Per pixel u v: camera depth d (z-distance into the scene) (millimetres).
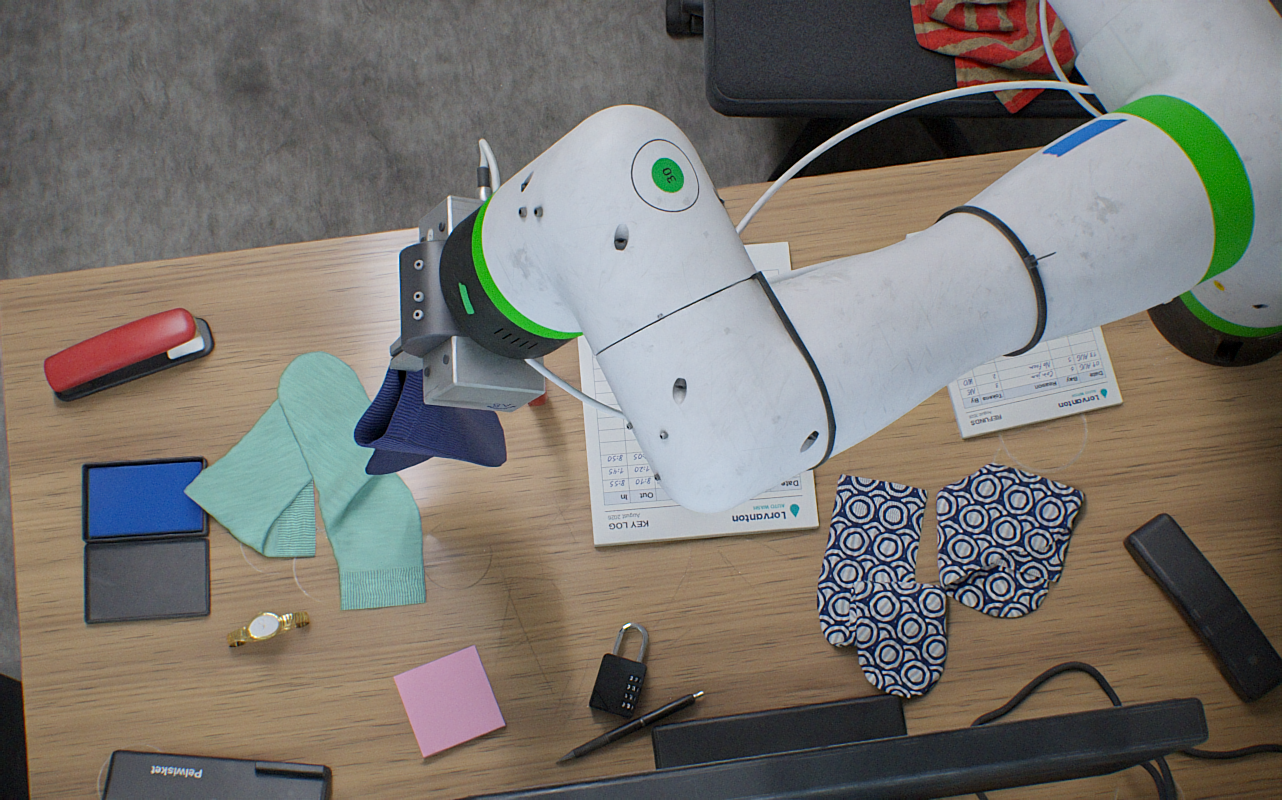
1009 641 1859
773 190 1346
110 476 1882
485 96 2783
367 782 1828
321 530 1884
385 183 2752
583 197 1151
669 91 2784
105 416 1910
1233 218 1292
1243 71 1323
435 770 1831
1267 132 1304
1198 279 1310
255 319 1934
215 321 1933
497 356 1320
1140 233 1259
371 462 1747
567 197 1156
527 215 1187
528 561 1877
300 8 2814
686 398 1148
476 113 2776
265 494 1886
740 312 1156
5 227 2736
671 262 1147
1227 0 1338
